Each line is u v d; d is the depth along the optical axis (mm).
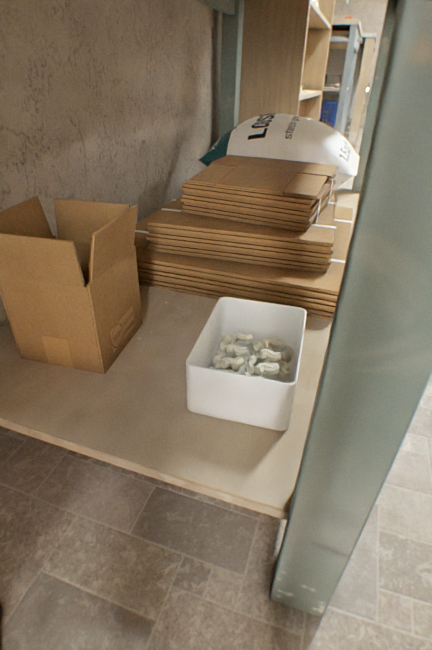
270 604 493
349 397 289
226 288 833
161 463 496
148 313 801
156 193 1380
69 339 614
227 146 1382
